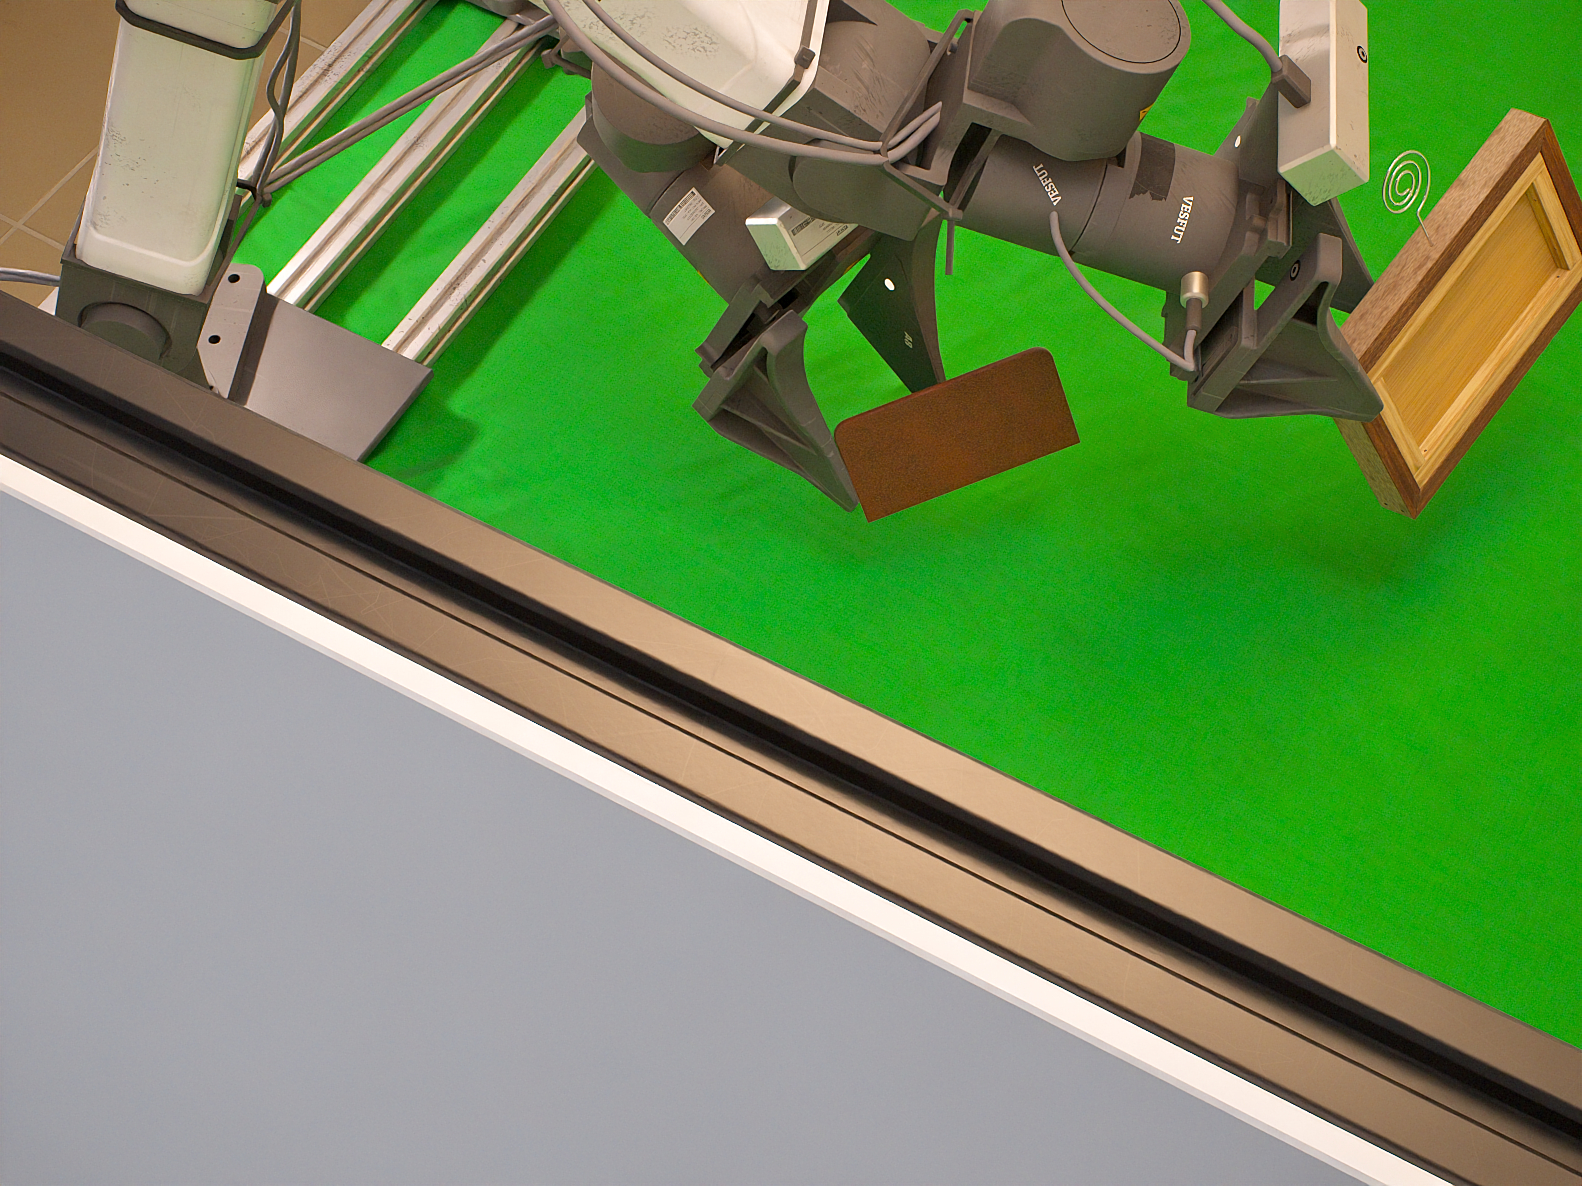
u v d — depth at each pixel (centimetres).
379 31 140.9
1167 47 94.5
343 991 55.8
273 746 46.9
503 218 133.3
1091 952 39.4
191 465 45.4
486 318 132.1
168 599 44.2
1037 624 121.6
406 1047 56.5
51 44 251.1
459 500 125.6
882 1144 46.2
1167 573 123.3
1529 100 141.0
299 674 43.7
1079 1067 39.5
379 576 44.1
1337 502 125.7
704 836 40.5
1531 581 123.0
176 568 43.4
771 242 104.7
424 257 134.4
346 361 127.1
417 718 42.5
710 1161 51.7
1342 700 119.3
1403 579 123.1
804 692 42.0
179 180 105.9
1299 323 101.1
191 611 44.1
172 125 103.2
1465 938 112.4
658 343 131.2
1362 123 95.1
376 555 44.4
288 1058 62.1
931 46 101.9
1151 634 121.3
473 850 45.7
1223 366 102.7
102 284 110.7
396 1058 57.5
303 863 50.9
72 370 45.8
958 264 134.2
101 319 111.6
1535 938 112.4
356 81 140.7
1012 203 99.8
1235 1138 38.5
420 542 43.7
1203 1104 38.2
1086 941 39.5
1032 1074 40.6
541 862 44.5
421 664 42.4
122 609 45.7
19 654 50.3
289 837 50.2
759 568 123.4
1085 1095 40.1
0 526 45.7
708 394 114.9
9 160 242.5
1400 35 143.8
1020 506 125.5
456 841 45.8
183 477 45.3
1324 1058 38.4
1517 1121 38.6
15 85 248.0
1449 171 138.0
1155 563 123.6
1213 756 117.6
